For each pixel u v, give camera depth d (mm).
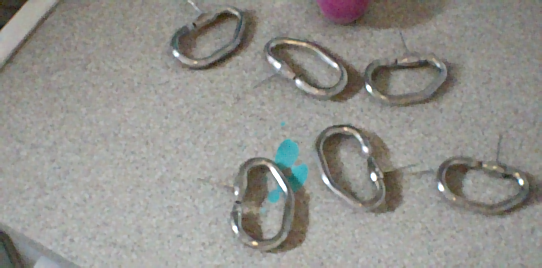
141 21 885
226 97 835
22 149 782
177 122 813
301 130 818
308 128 820
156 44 868
